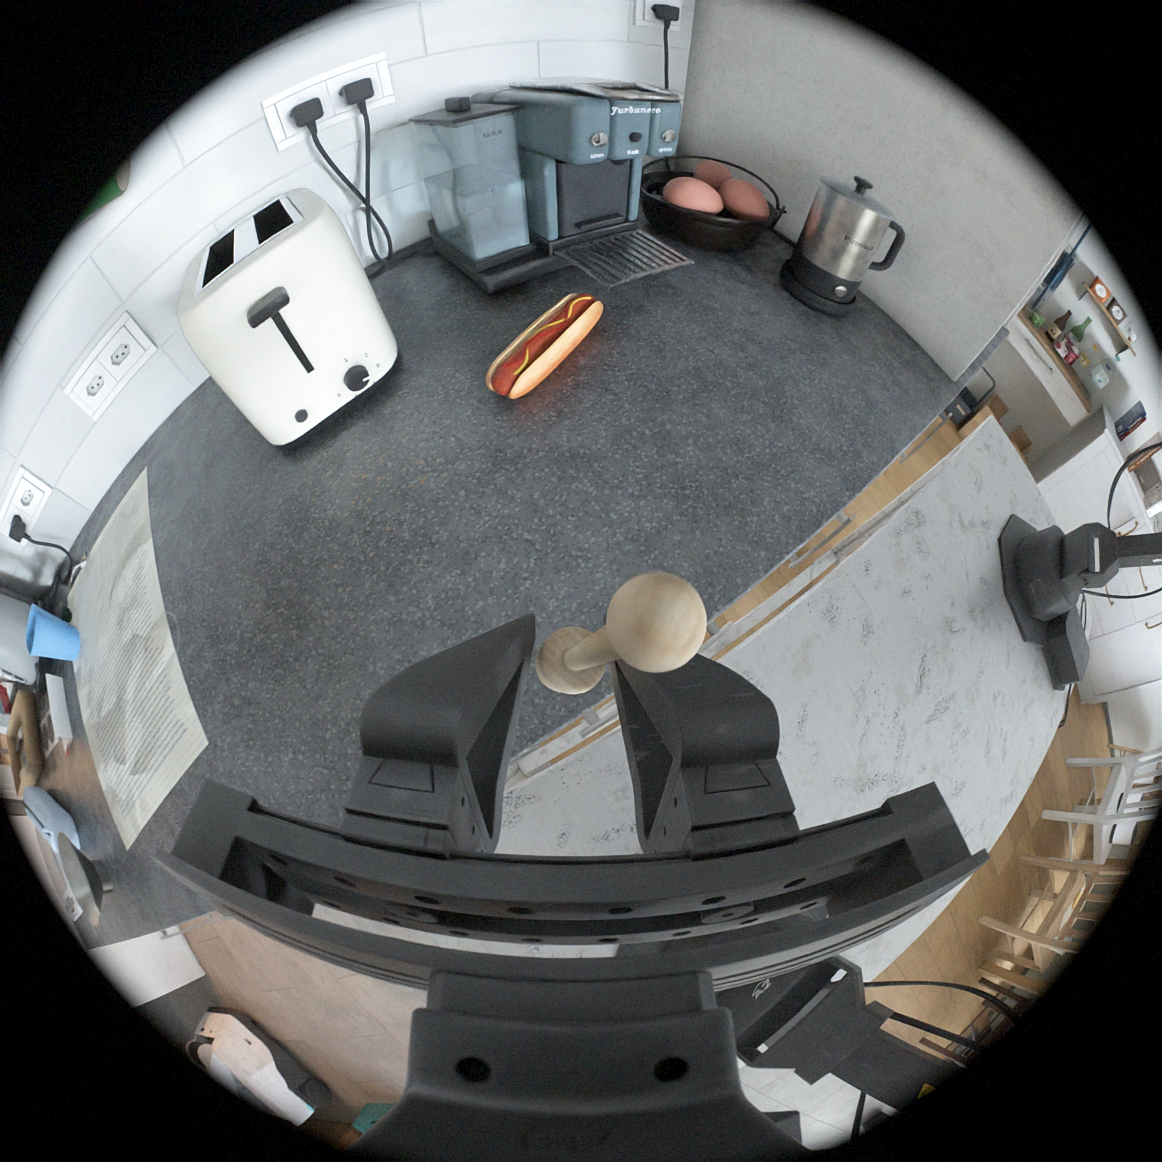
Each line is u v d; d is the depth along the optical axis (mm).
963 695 344
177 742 249
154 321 247
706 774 69
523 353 322
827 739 339
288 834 51
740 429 338
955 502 417
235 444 343
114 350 214
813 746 338
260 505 319
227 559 303
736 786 65
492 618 290
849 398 356
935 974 716
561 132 209
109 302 163
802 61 154
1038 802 921
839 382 363
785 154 333
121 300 179
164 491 330
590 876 53
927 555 394
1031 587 349
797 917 220
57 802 180
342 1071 596
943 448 1445
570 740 989
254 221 208
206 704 264
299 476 327
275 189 235
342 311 253
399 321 385
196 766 245
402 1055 700
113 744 236
